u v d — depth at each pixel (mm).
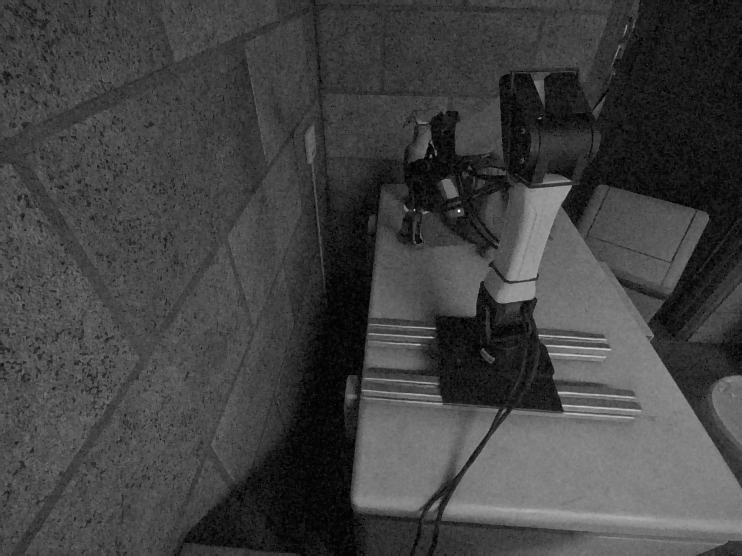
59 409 277
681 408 631
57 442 276
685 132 1605
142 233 362
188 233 447
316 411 1418
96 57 292
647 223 1207
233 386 611
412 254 965
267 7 667
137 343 365
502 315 561
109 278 321
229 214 559
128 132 335
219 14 490
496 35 1034
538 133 403
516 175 458
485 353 619
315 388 1371
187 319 455
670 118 1652
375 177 1353
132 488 365
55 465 275
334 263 1643
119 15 314
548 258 956
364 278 1689
